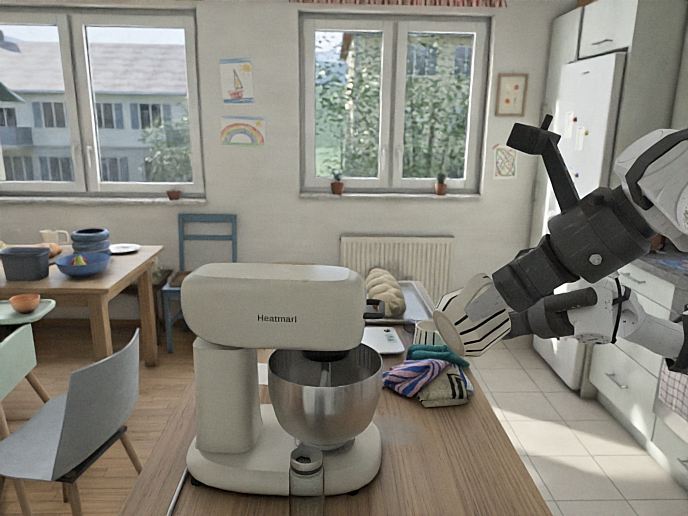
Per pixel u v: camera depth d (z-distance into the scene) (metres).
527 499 0.860
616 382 2.597
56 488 2.203
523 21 3.475
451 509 0.835
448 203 3.768
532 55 3.531
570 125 3.022
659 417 2.277
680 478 2.273
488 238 3.843
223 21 3.417
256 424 0.953
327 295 0.825
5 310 2.195
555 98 3.403
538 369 3.335
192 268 3.828
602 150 2.671
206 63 3.478
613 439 2.604
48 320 3.881
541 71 3.559
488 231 3.830
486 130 3.654
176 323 3.919
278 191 3.707
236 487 0.850
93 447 1.644
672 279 2.172
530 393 3.037
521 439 2.593
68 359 3.377
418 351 1.252
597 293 1.002
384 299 1.628
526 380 3.190
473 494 0.869
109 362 1.599
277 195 3.714
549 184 3.489
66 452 1.553
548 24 3.485
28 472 1.598
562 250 0.575
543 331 1.077
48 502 2.122
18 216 3.692
